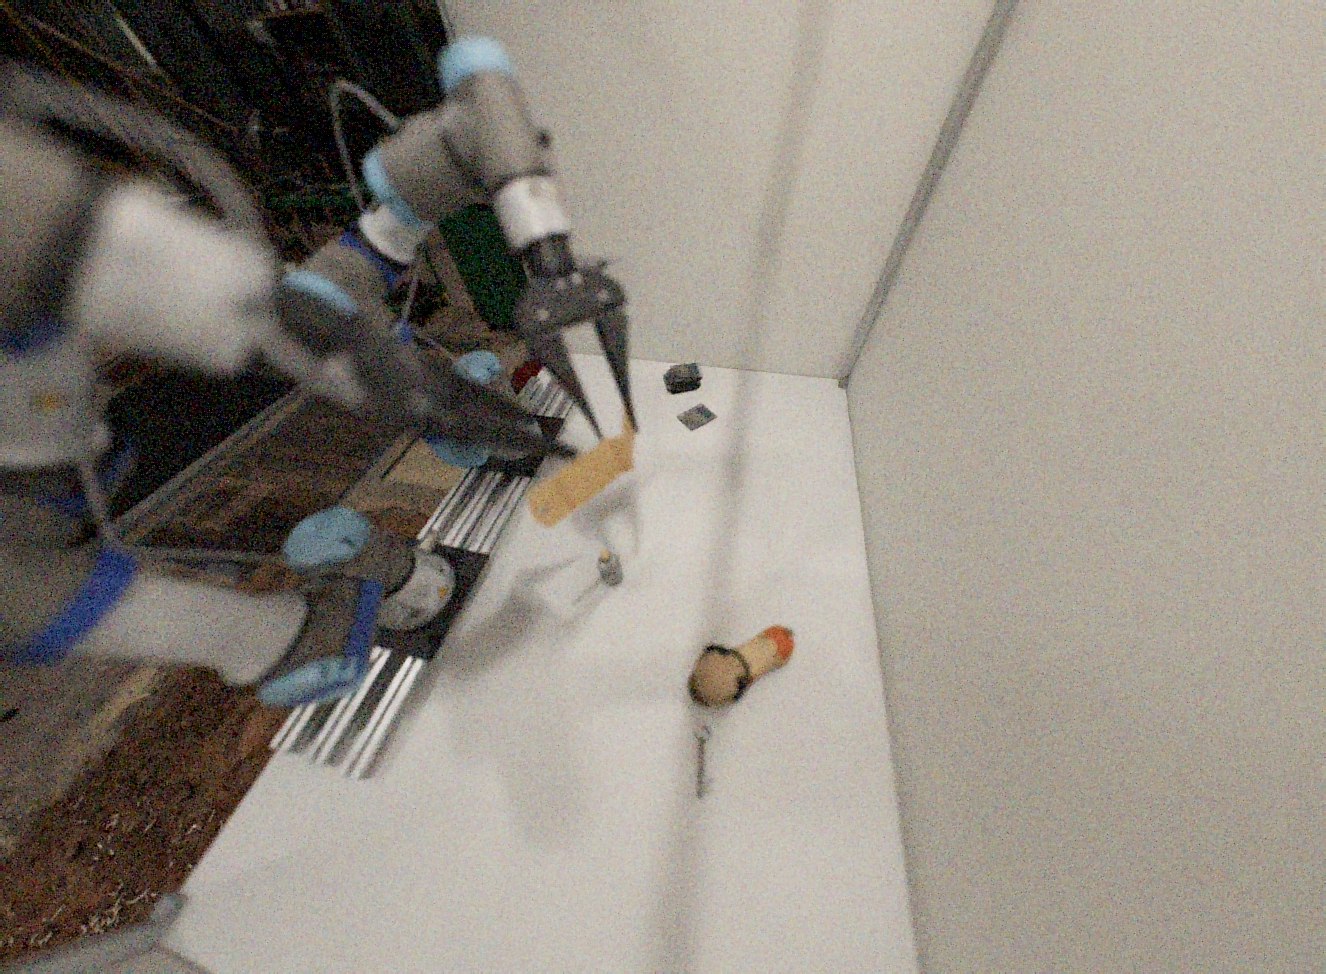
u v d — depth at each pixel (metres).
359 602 0.422
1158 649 0.218
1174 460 0.224
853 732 0.490
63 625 0.244
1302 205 0.187
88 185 0.125
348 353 0.186
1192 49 0.249
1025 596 0.313
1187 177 0.240
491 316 2.679
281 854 0.445
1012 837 0.291
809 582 0.620
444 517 0.705
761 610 0.595
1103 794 0.234
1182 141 0.247
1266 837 0.168
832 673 0.535
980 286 0.441
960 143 0.541
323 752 0.482
